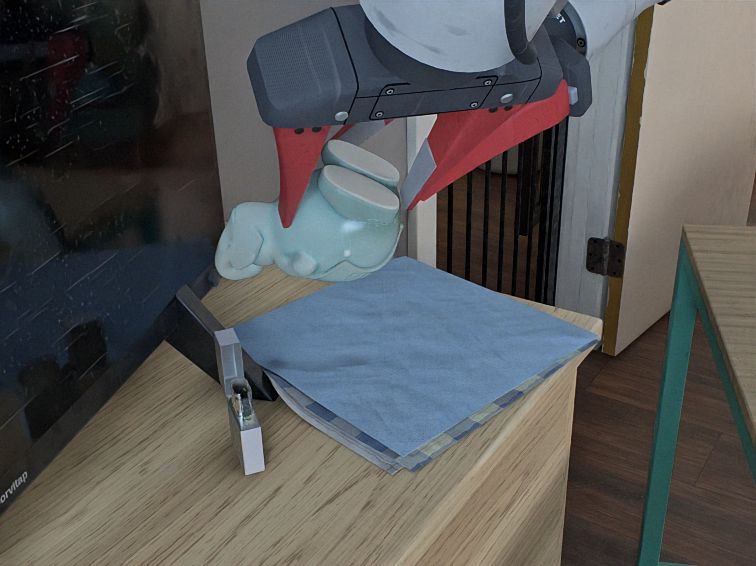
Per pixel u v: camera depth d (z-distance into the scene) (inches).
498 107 16.77
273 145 38.61
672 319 46.88
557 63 16.20
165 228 23.24
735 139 92.65
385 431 23.43
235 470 22.39
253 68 14.86
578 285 83.46
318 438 23.45
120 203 21.01
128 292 21.75
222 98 35.29
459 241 109.73
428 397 24.73
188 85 23.72
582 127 77.15
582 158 78.27
